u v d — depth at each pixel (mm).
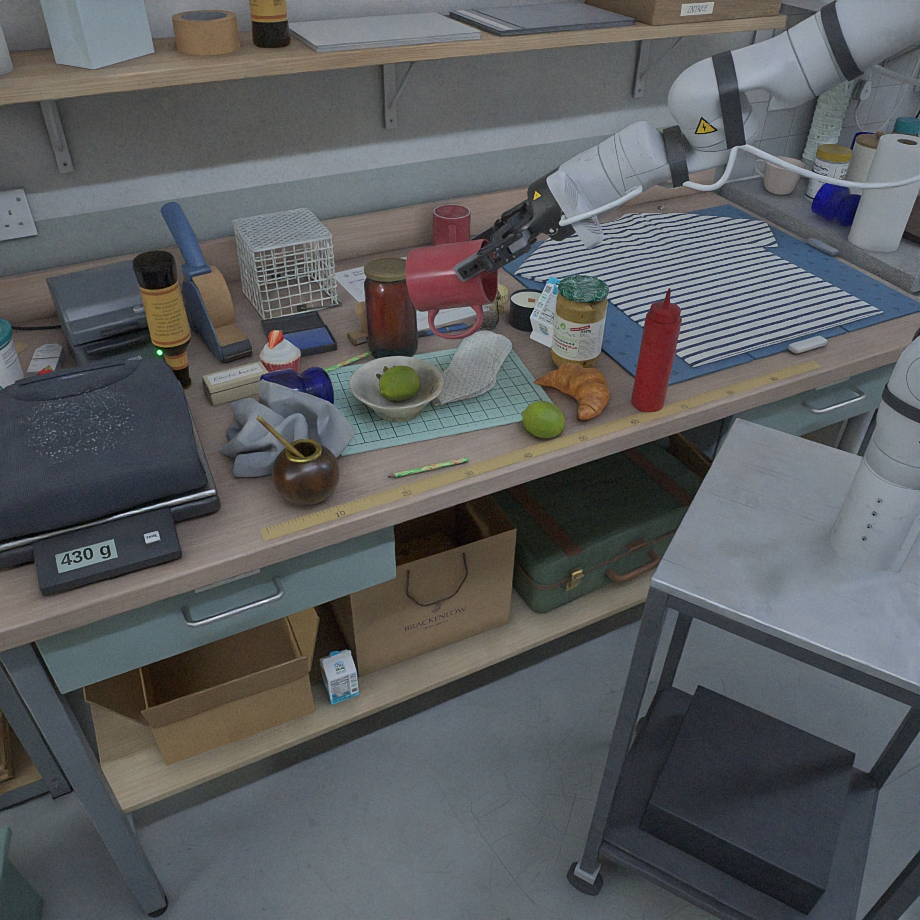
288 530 1079
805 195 2052
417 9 1523
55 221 1446
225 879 1584
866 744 1845
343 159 1627
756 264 1738
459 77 1639
